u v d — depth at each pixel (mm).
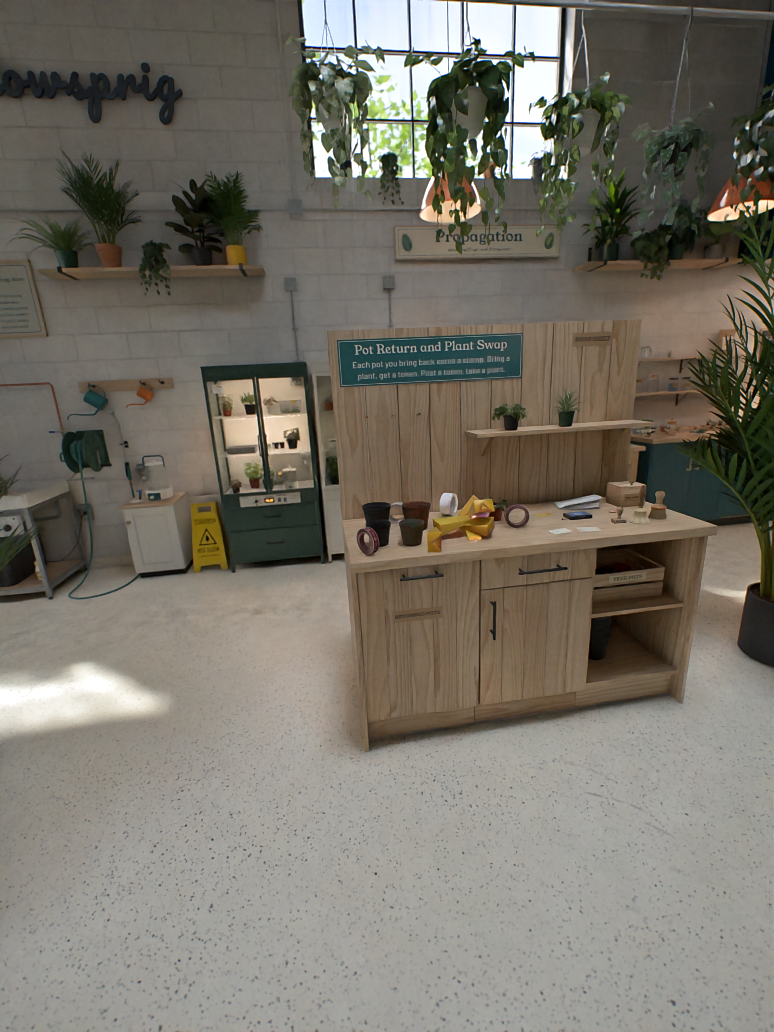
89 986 1211
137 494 4126
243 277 3793
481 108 2300
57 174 3432
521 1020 1104
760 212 3471
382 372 2057
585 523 1969
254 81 3459
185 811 1707
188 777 1859
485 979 1183
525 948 1243
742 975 1164
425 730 2032
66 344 3733
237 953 1265
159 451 4057
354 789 1763
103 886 1459
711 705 2104
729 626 2739
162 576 3968
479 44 2079
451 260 3995
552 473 2311
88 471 4014
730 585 3254
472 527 1851
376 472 2176
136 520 3787
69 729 2168
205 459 4132
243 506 3825
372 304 3995
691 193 4143
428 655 1858
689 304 4413
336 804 1703
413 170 3902
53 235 3342
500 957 1226
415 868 1463
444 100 2224
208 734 2089
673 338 4479
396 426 2132
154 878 1475
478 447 2218
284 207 3686
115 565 4261
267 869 1484
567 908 1331
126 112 3395
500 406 2089
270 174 3631
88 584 3879
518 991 1156
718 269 4364
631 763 1814
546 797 1686
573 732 1987
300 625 3016
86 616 3302
